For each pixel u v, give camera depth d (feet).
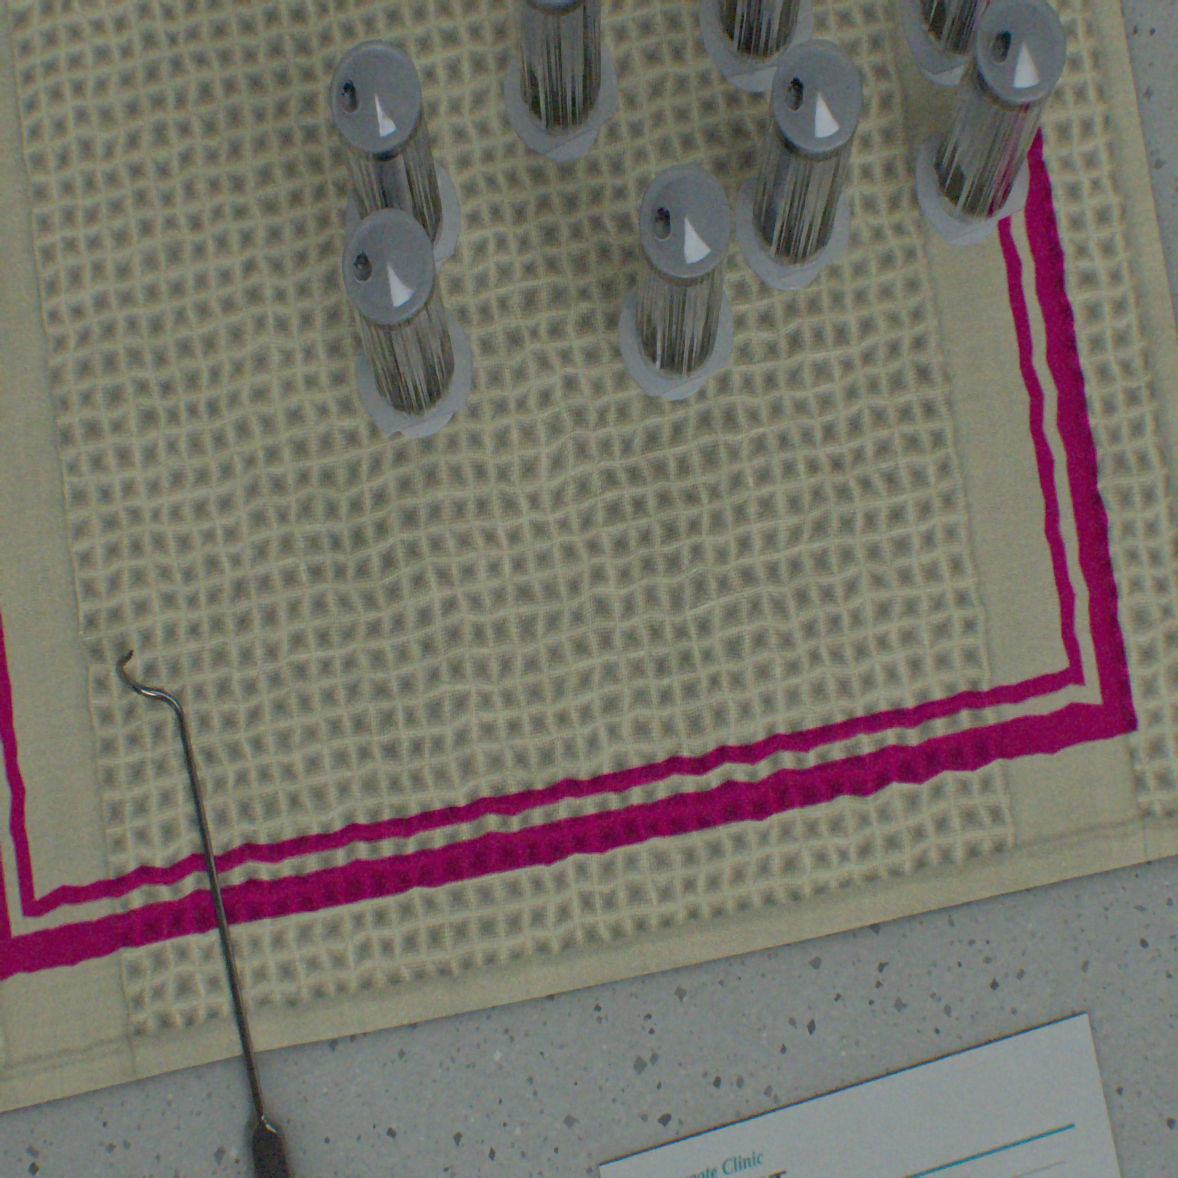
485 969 2.788
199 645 2.828
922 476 2.837
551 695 2.818
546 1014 2.793
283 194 2.879
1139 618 2.819
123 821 2.809
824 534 2.832
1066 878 2.790
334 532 2.839
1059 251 2.862
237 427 2.852
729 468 2.840
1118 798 2.799
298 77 2.893
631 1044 2.789
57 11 2.904
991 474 2.837
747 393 2.849
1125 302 2.855
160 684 2.822
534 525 2.838
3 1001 2.790
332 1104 2.785
